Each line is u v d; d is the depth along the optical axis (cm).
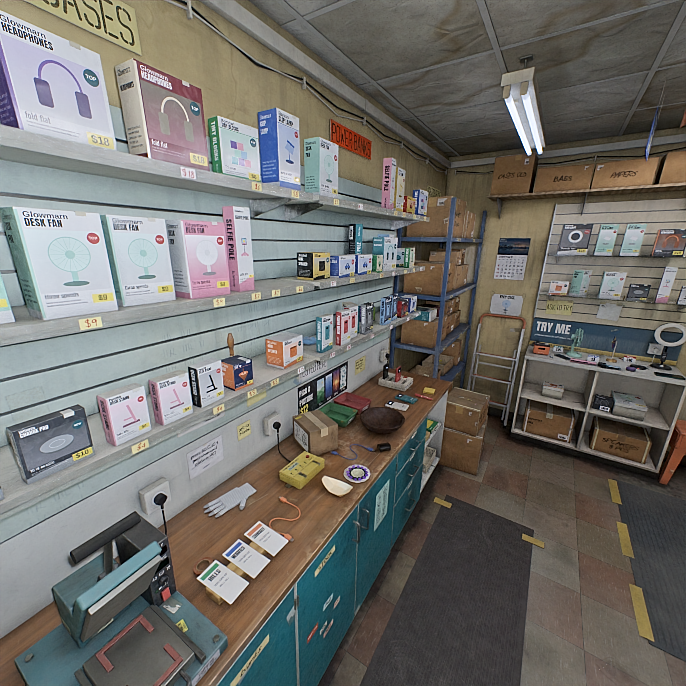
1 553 87.6
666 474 266.6
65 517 98.1
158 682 76.6
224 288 102.7
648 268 271.6
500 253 325.3
